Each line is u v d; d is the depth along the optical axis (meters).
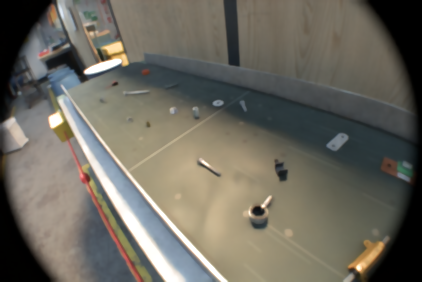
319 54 0.497
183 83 0.652
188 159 0.353
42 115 2.902
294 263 0.197
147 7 0.944
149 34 1.076
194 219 0.258
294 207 0.250
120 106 0.581
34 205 1.384
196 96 0.558
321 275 0.181
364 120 0.356
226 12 0.635
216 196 0.282
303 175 0.289
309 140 0.347
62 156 1.876
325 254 0.197
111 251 1.051
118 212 0.295
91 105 0.628
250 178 0.300
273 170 0.305
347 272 0.176
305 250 0.206
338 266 0.184
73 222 1.232
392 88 0.398
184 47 0.913
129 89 0.686
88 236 1.139
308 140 0.348
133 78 0.782
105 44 2.883
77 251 1.060
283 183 0.283
